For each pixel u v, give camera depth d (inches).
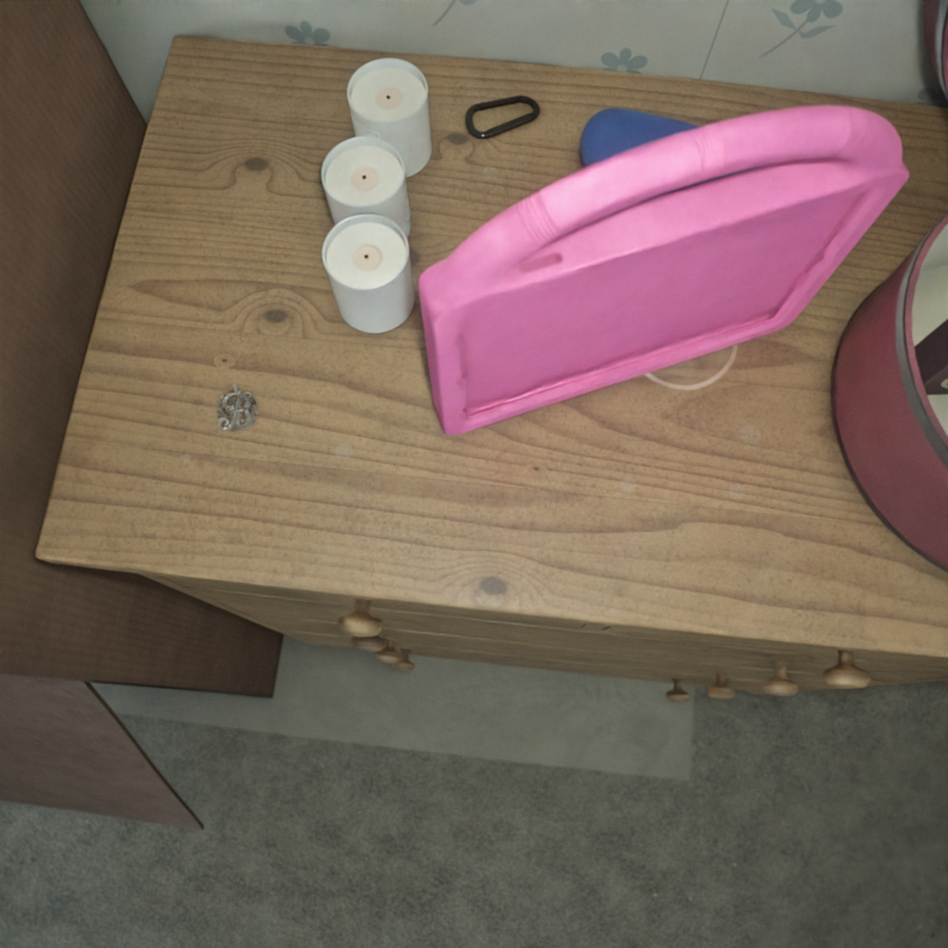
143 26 27.27
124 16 26.91
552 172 24.90
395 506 22.03
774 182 16.23
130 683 32.14
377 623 24.95
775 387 22.97
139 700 55.54
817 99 25.69
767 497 22.09
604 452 22.44
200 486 22.19
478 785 54.06
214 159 25.06
